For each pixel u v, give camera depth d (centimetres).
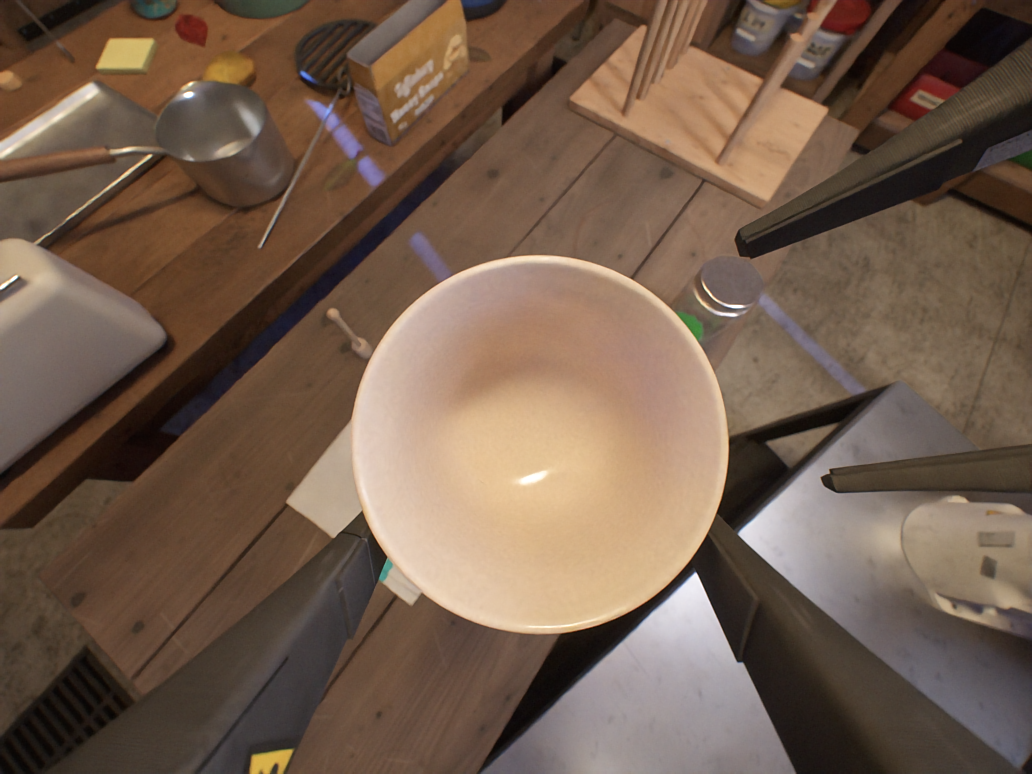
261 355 129.3
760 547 59.4
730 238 59.4
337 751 38.2
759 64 156.7
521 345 13.0
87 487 114.7
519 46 68.8
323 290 137.8
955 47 162.2
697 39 158.8
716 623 55.9
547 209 60.8
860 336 134.7
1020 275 144.0
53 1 177.4
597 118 66.0
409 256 57.5
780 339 133.9
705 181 63.1
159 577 43.1
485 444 13.8
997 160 8.0
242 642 5.9
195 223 55.2
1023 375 130.7
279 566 43.6
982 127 7.1
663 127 64.3
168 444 61.2
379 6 72.0
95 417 45.8
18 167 44.2
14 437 40.4
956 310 138.7
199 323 50.1
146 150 49.1
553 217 60.2
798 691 5.7
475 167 63.3
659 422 10.0
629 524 9.8
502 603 8.6
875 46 175.4
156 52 67.0
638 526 9.5
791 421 91.4
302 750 38.2
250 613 6.4
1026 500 62.2
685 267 57.5
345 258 142.4
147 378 47.5
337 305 54.6
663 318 8.5
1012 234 150.2
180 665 40.4
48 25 180.0
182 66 65.9
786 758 50.9
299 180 58.1
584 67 71.7
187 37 67.8
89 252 53.4
